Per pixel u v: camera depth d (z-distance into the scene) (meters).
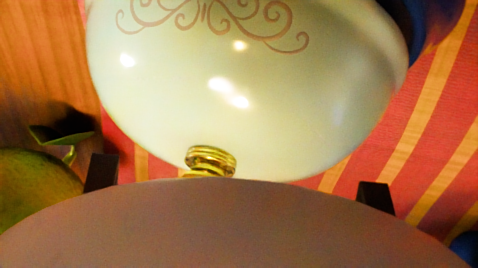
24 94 0.331
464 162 0.293
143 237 0.115
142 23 0.195
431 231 0.346
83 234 0.118
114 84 0.205
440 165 0.298
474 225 0.333
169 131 0.206
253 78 0.191
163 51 0.193
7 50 0.305
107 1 0.203
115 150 0.349
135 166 0.358
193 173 0.206
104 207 0.122
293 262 0.111
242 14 0.188
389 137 0.289
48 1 0.272
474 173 0.298
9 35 0.295
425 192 0.318
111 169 0.155
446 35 0.226
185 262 0.110
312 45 0.191
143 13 0.195
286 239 0.115
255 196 0.123
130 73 0.200
